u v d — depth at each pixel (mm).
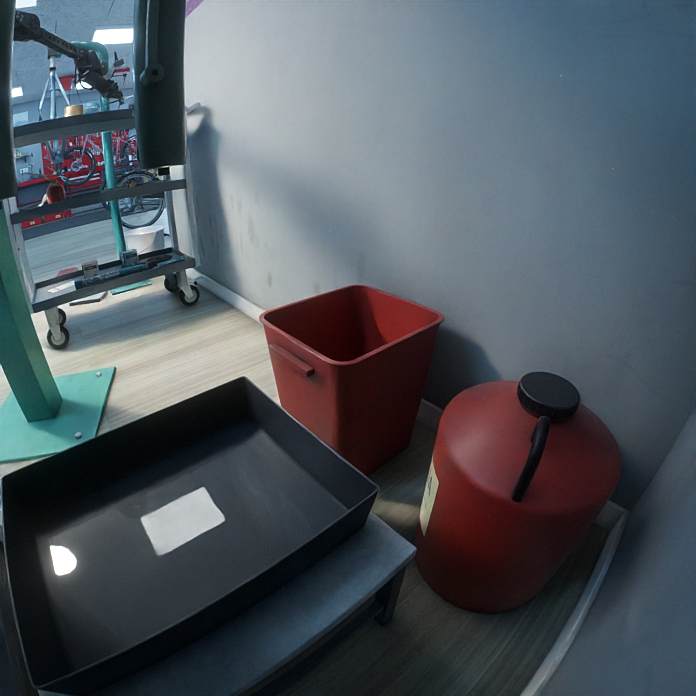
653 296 458
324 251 1025
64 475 392
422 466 802
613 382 547
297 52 830
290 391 712
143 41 187
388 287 887
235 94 1109
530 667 392
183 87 226
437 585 517
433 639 457
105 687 201
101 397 961
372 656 436
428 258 771
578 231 521
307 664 361
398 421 755
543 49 438
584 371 584
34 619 213
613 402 555
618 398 546
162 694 215
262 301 1403
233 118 1164
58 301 1150
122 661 201
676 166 368
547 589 513
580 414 433
